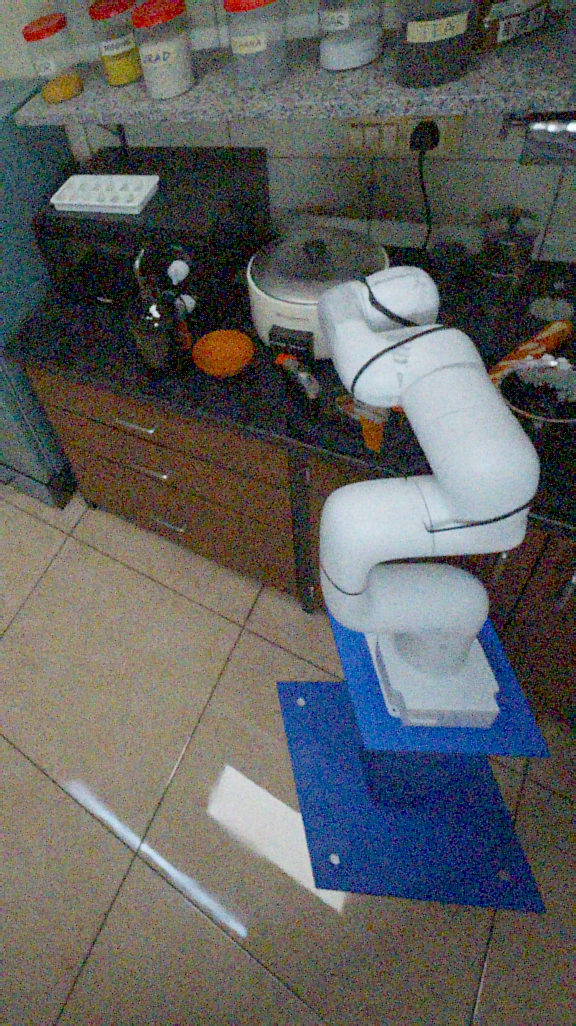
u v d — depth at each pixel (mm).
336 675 1514
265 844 1340
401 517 593
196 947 1265
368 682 896
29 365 1526
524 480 518
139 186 1374
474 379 574
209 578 1794
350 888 1238
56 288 1603
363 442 1042
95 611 1845
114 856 1417
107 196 1405
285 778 1408
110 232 1321
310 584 1508
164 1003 1224
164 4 1091
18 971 1335
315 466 1142
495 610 1117
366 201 1307
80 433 1688
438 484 586
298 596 1653
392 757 1052
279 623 1643
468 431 540
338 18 962
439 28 833
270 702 1523
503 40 892
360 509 611
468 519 560
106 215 1368
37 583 1978
